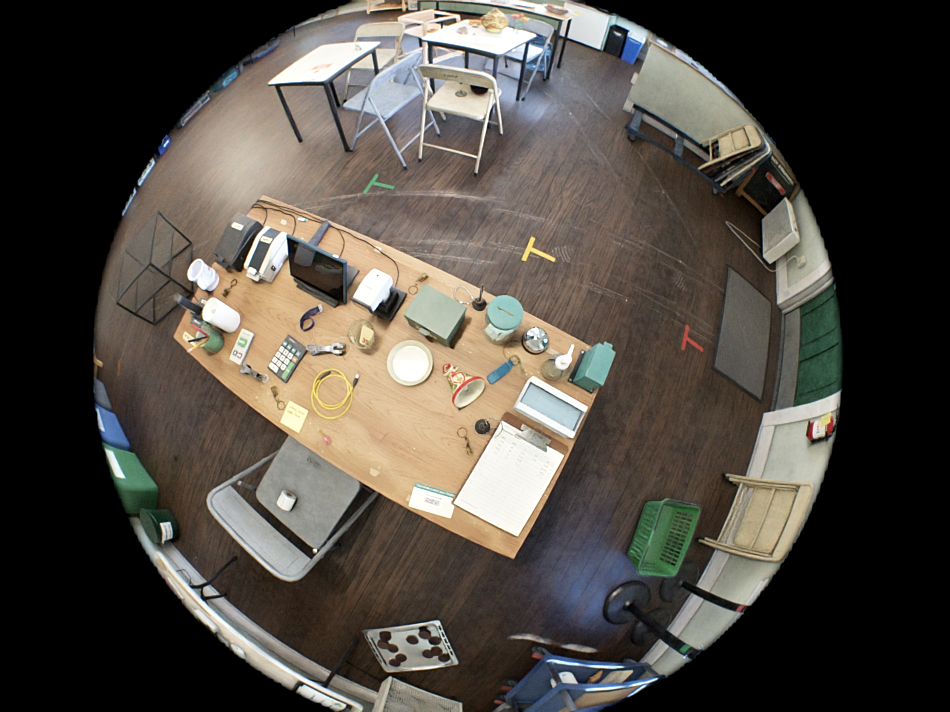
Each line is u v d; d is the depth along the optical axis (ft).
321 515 4.016
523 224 6.582
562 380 3.425
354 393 3.339
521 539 3.076
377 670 4.566
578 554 5.270
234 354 3.315
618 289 6.347
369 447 3.231
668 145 7.486
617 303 6.281
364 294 2.940
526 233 6.537
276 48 9.324
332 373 3.374
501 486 3.168
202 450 5.408
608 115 7.595
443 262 6.344
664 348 6.120
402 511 5.381
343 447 3.221
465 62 6.866
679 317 6.276
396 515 5.362
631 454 5.674
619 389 5.923
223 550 4.970
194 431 5.479
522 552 5.274
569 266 6.410
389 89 5.738
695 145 7.089
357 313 3.516
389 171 6.818
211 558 4.884
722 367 6.053
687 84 5.298
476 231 6.511
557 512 5.438
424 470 3.202
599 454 5.667
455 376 3.206
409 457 3.224
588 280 6.361
